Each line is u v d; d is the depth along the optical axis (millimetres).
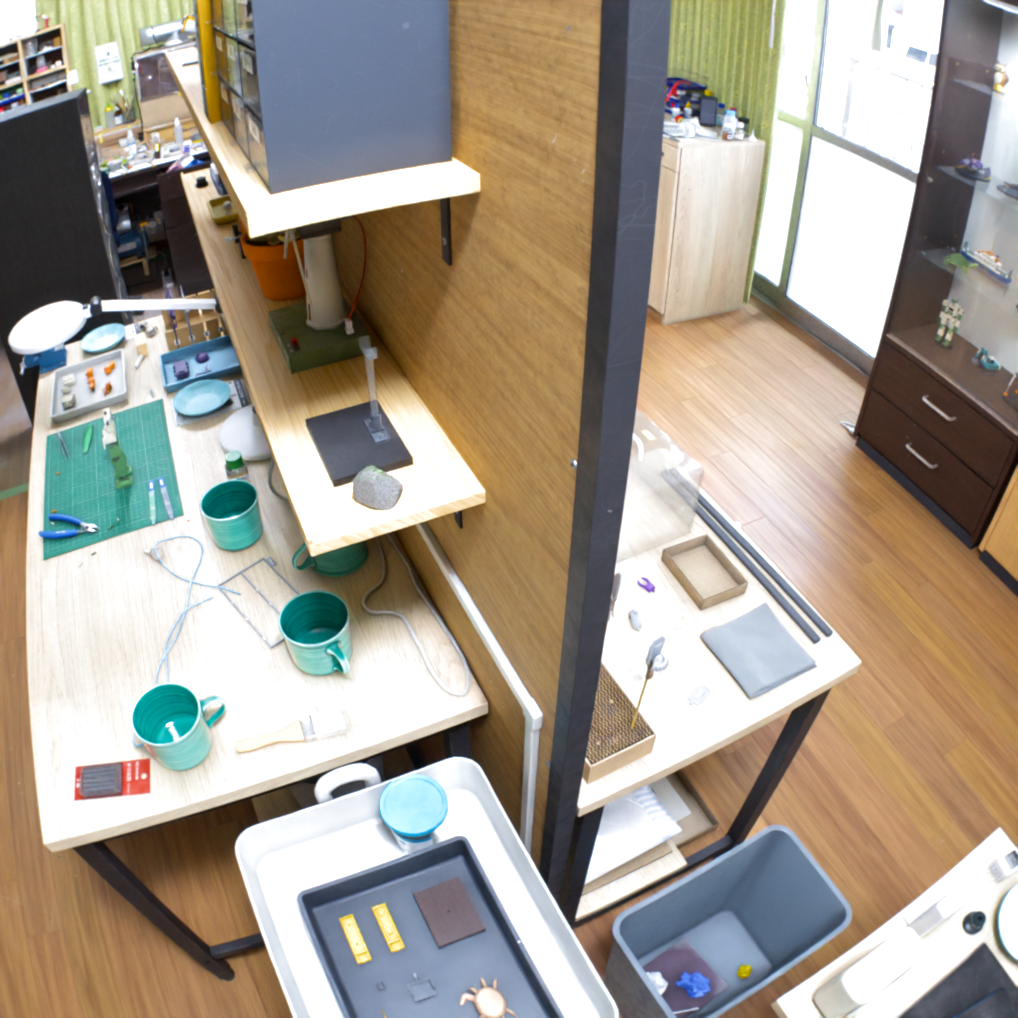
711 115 2811
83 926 1321
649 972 1301
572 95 392
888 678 1822
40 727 901
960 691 1773
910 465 2298
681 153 2634
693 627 1048
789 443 2547
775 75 2574
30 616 1045
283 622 973
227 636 1034
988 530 2045
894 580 2075
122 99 3190
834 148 2624
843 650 1009
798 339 3084
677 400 2724
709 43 2799
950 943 677
